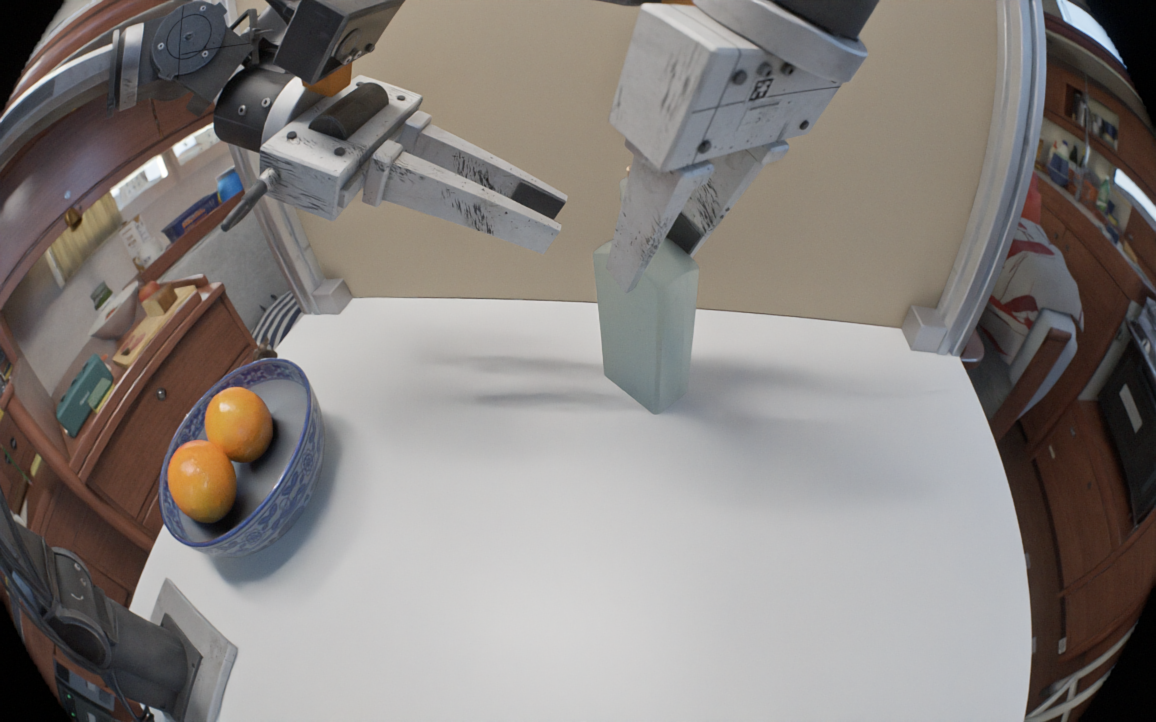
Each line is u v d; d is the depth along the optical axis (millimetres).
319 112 180
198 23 95
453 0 243
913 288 332
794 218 328
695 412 331
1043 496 723
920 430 276
